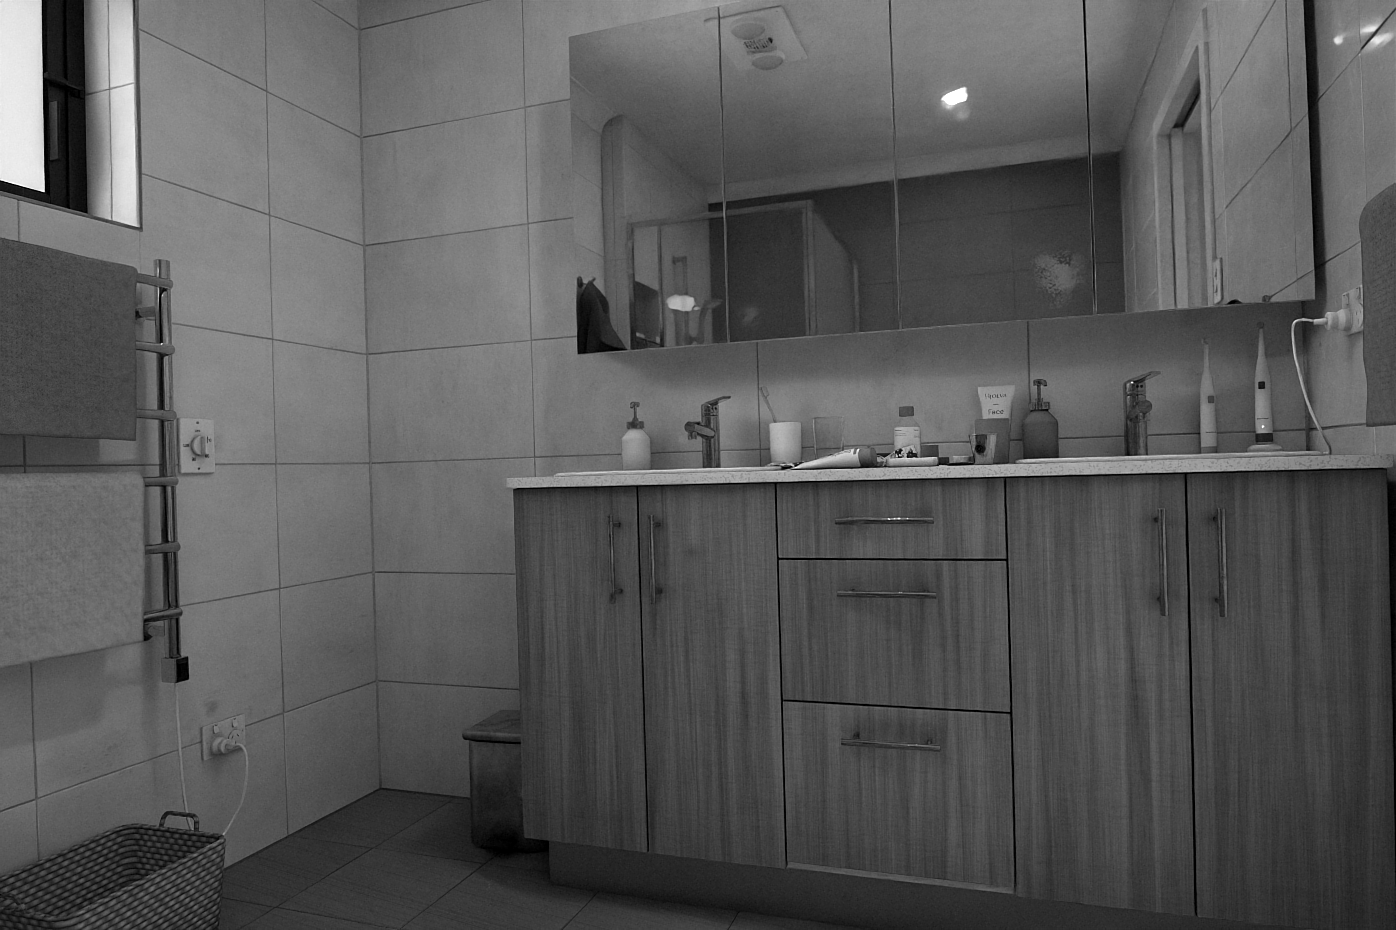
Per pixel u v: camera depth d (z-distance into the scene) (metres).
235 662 2.065
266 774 2.140
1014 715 1.531
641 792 1.760
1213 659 1.431
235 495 2.079
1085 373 1.912
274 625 2.179
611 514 1.775
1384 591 1.353
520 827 2.071
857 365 2.072
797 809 1.658
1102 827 1.487
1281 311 1.791
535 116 2.340
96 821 1.736
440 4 2.433
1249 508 1.412
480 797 2.097
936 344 2.013
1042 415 1.871
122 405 1.693
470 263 2.409
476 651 2.414
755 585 1.680
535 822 1.838
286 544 2.221
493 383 2.389
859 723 1.619
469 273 2.410
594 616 1.790
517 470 2.367
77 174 1.891
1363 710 1.363
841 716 1.629
